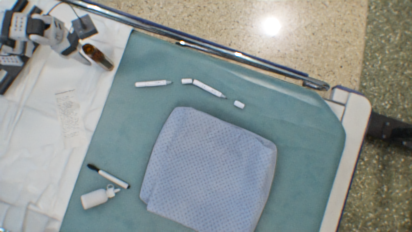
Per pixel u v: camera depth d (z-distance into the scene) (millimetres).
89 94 986
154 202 888
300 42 1679
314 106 989
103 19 1008
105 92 987
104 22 1003
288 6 1694
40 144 973
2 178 964
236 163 948
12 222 952
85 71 991
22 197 960
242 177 939
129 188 966
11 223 952
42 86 987
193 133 930
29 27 713
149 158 973
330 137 981
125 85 990
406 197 1618
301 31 1683
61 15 1003
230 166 950
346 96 1134
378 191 1619
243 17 1688
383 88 1661
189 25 1683
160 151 945
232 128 923
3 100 983
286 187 969
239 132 929
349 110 1116
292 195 967
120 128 981
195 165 947
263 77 1003
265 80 998
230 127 922
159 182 910
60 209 958
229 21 1686
